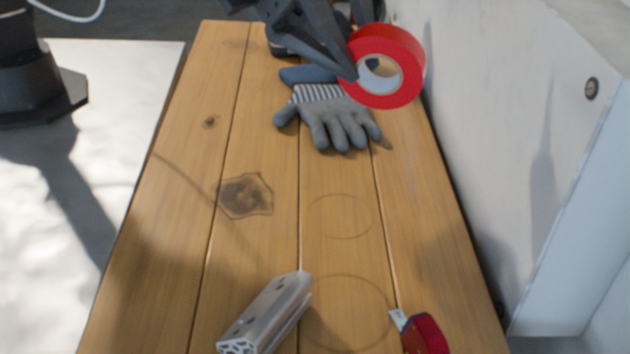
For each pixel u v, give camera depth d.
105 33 3.125
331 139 0.758
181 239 0.586
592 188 0.425
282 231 0.604
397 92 0.415
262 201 0.642
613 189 0.427
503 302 0.549
